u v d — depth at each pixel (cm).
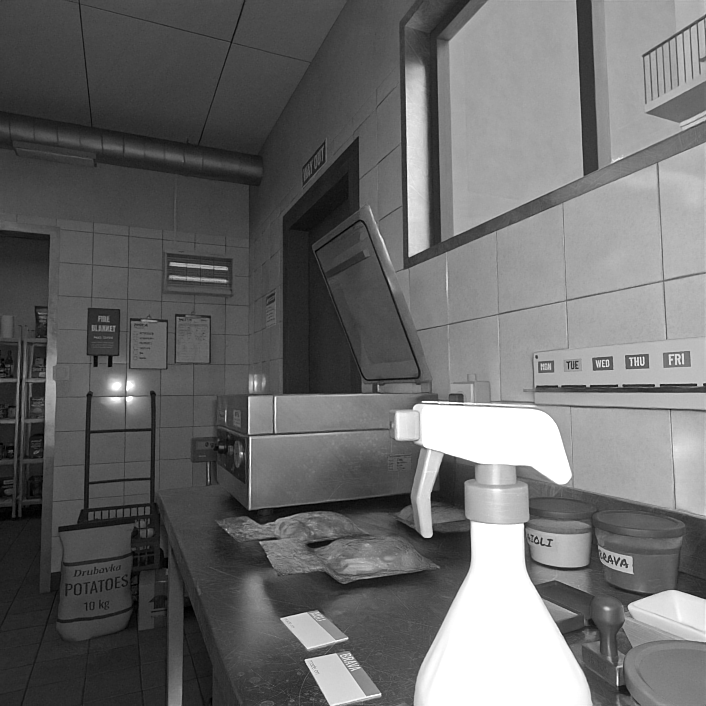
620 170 92.6
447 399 140.5
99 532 256.6
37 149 283.3
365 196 190.2
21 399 516.5
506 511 27.0
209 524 110.8
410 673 52.2
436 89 164.7
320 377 262.5
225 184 360.1
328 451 122.8
